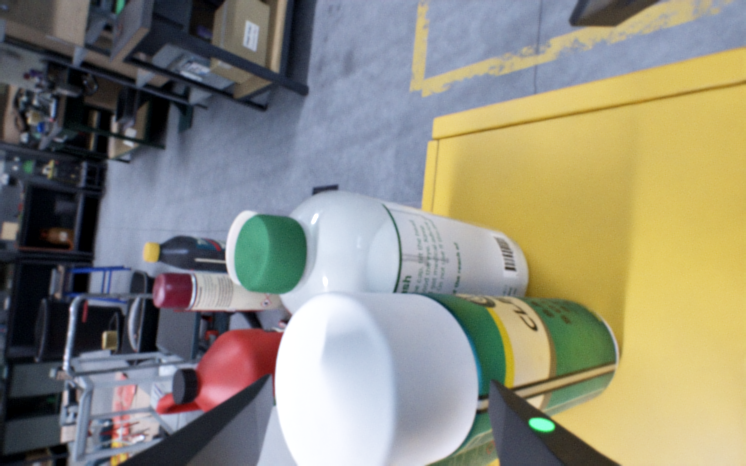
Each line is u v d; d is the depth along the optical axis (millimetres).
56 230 6140
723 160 215
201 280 727
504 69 1534
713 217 215
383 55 2028
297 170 2476
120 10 2167
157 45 2184
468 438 140
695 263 219
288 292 183
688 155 226
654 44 1190
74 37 2129
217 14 2512
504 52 1542
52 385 6003
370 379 117
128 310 4072
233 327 1014
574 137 271
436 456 134
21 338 6211
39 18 2032
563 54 1380
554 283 270
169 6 1920
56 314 4363
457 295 174
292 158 2531
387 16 2037
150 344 3806
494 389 114
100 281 5851
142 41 2038
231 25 2338
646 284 233
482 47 1615
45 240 6362
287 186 2538
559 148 277
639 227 239
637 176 242
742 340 202
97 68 3478
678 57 1145
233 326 1014
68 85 3324
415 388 117
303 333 142
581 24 76
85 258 6157
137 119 4430
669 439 219
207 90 2578
